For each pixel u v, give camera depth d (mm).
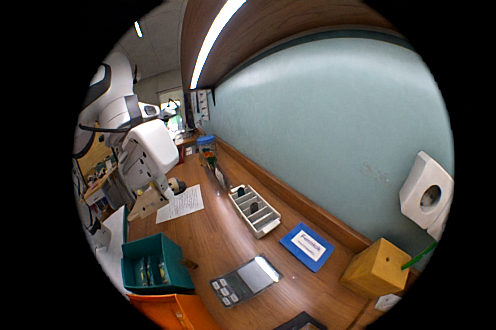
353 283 64
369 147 108
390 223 82
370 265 57
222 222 237
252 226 192
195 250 162
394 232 70
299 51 123
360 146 120
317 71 124
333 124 145
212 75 341
